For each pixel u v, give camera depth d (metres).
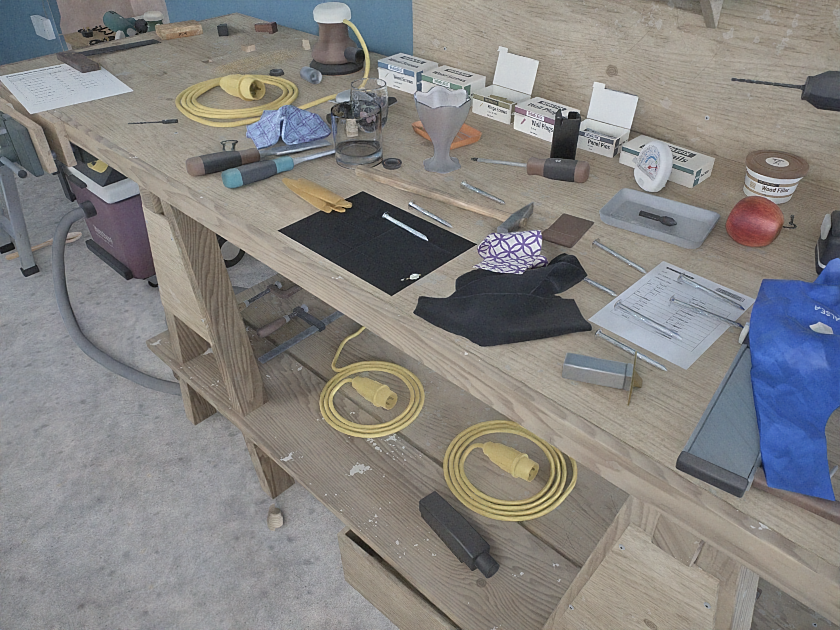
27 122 1.315
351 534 1.383
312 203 1.027
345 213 1.010
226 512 1.606
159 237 1.343
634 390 0.702
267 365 1.641
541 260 0.880
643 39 1.154
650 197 1.011
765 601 1.146
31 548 1.534
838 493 0.596
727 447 0.617
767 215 0.878
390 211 1.013
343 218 0.998
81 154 1.401
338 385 1.564
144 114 1.342
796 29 0.988
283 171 1.120
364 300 0.834
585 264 0.893
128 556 1.515
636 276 0.869
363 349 1.684
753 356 0.694
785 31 0.999
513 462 1.334
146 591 1.447
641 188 1.064
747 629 0.766
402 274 0.878
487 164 1.140
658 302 0.823
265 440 1.448
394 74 1.426
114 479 1.688
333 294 0.878
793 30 0.991
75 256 2.523
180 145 1.218
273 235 0.962
